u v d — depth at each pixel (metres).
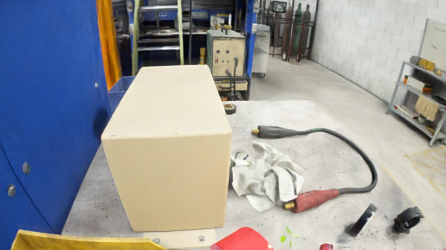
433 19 2.136
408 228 0.332
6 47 0.260
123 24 2.406
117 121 0.282
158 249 0.236
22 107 0.318
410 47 2.686
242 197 0.450
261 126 0.640
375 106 3.188
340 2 4.236
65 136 0.483
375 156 2.002
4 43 0.253
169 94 0.367
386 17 3.064
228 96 2.301
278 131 0.637
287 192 0.411
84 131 0.597
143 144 0.263
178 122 0.286
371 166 0.526
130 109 0.314
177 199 0.322
